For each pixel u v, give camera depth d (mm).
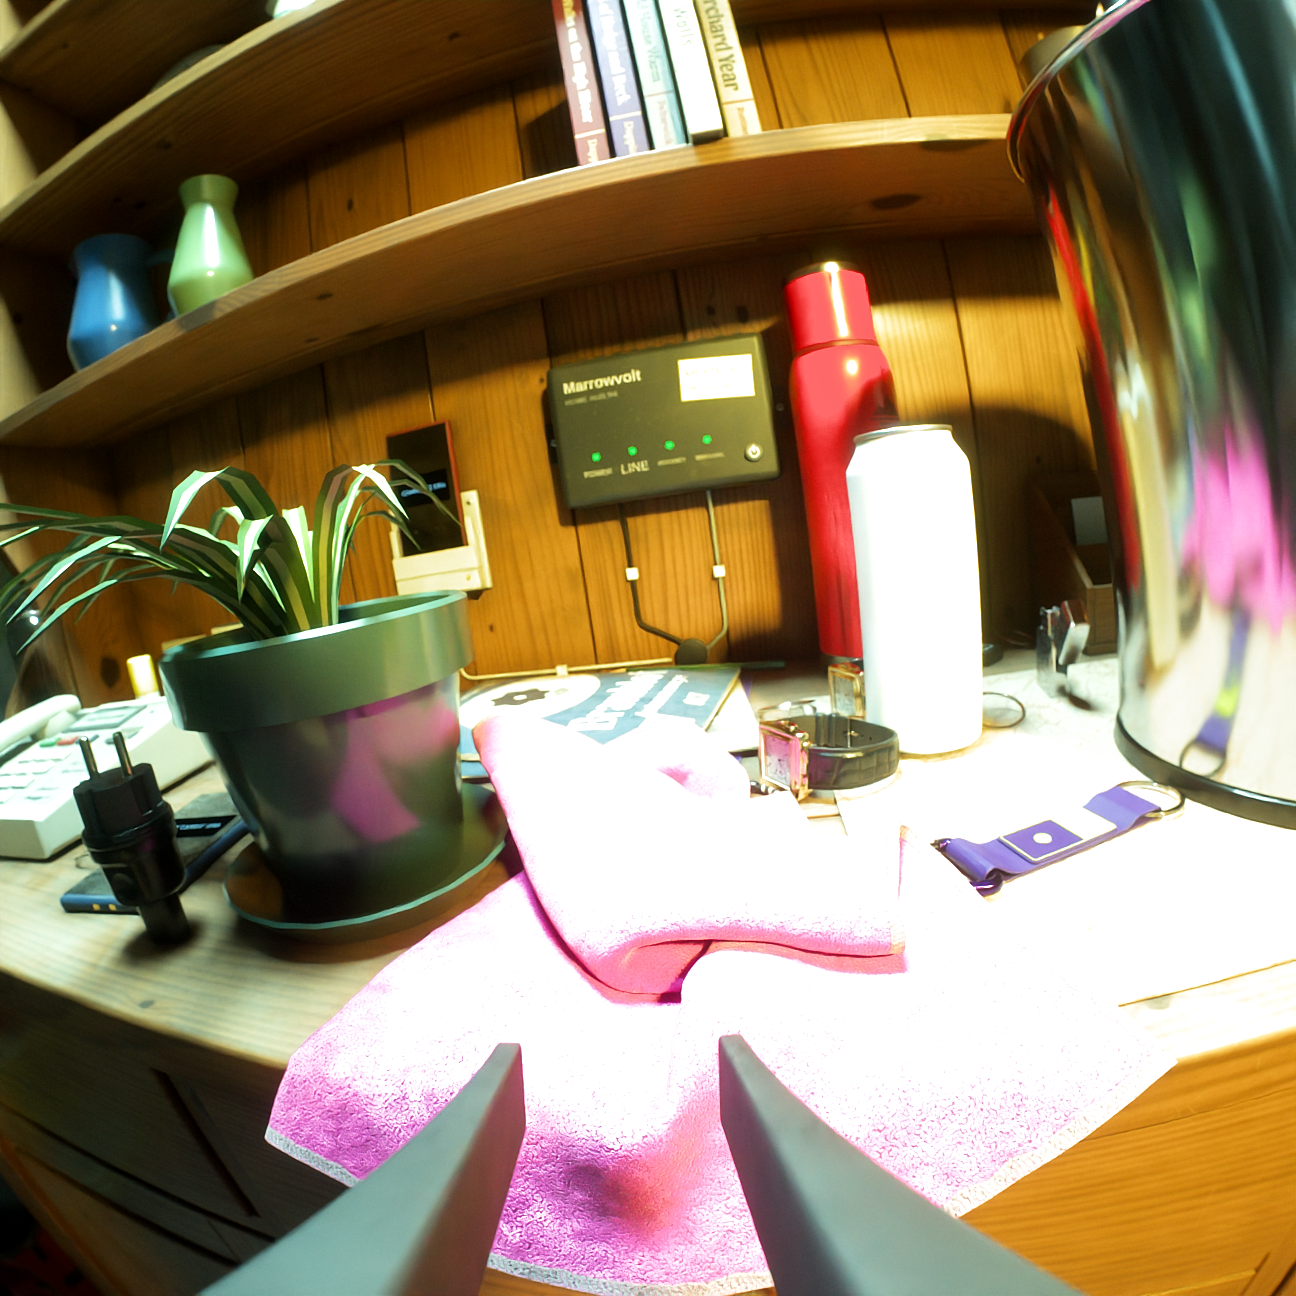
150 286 534
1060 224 207
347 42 400
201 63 381
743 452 507
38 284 549
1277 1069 96
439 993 173
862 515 299
